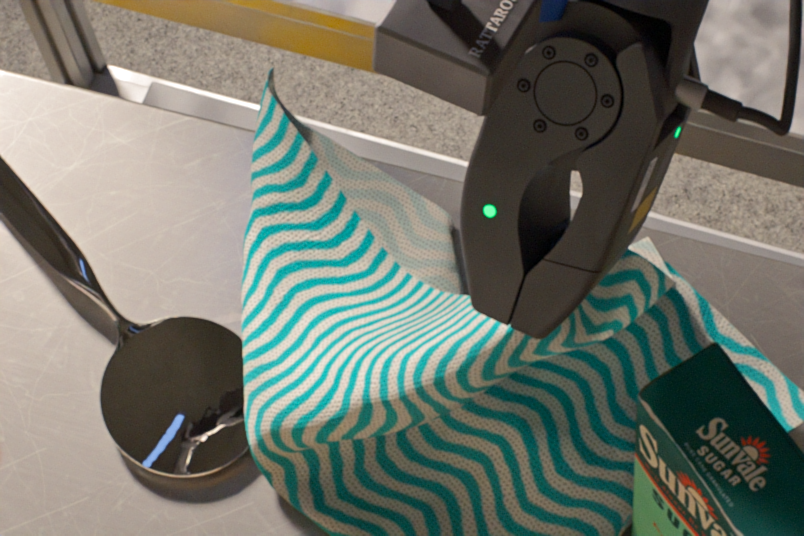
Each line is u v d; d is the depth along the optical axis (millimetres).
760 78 1023
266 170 1032
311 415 934
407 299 972
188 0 1109
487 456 956
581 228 779
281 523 967
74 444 995
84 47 1940
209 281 1028
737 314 993
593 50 758
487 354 857
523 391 959
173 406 997
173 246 1039
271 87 1062
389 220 1032
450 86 667
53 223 1039
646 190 806
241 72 2131
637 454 841
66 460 992
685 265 1007
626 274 897
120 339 1007
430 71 666
